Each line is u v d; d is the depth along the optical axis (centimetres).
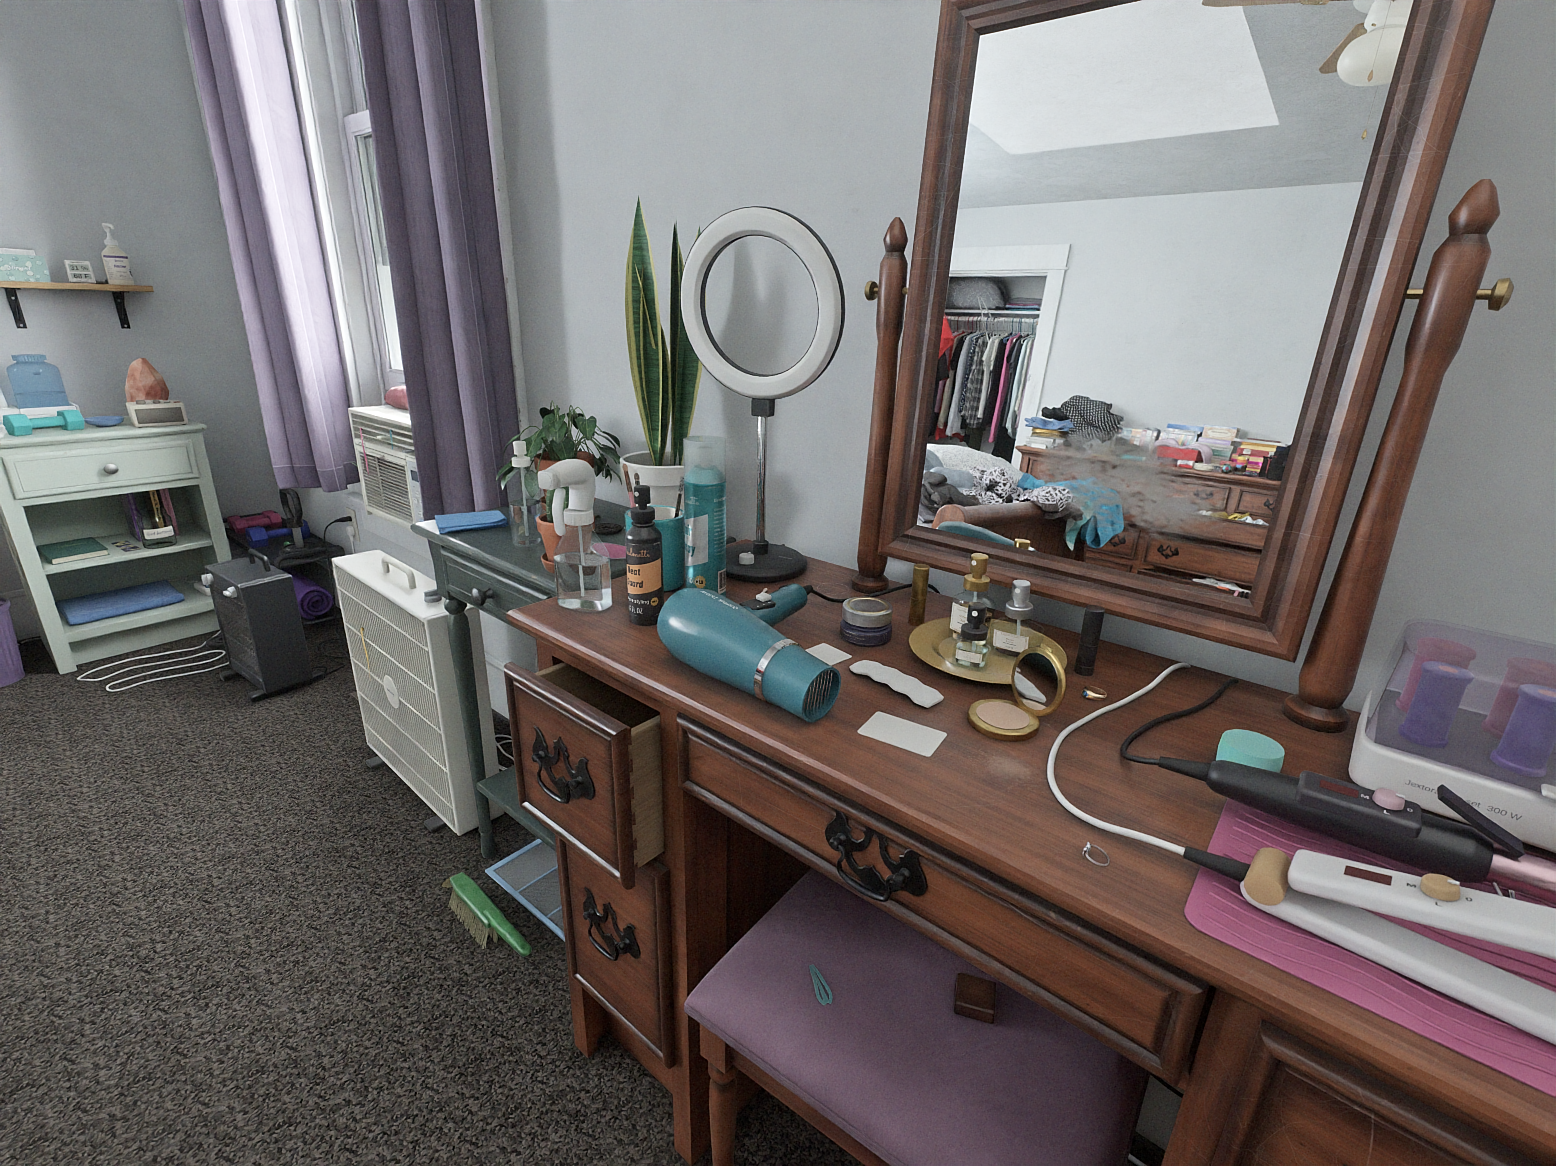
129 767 183.7
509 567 112.5
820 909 87.3
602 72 126.4
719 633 71.0
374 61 134.2
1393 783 57.5
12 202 225.0
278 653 214.7
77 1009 121.4
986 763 62.3
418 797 175.6
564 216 142.2
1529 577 67.3
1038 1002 54.4
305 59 194.3
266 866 153.0
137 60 238.0
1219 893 48.5
